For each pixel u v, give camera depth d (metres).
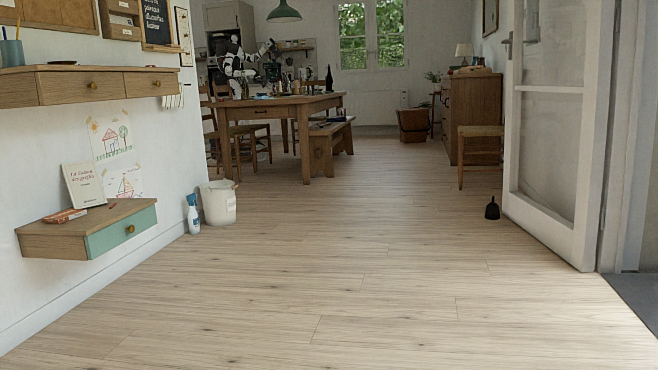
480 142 4.171
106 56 2.013
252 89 6.628
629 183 1.720
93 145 1.933
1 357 1.444
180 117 2.667
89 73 1.591
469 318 1.568
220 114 3.801
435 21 6.453
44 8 1.641
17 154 1.545
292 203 3.243
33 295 1.605
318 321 1.610
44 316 1.639
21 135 1.562
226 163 3.909
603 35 1.618
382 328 1.540
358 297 1.775
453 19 6.397
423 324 1.549
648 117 1.695
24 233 1.521
